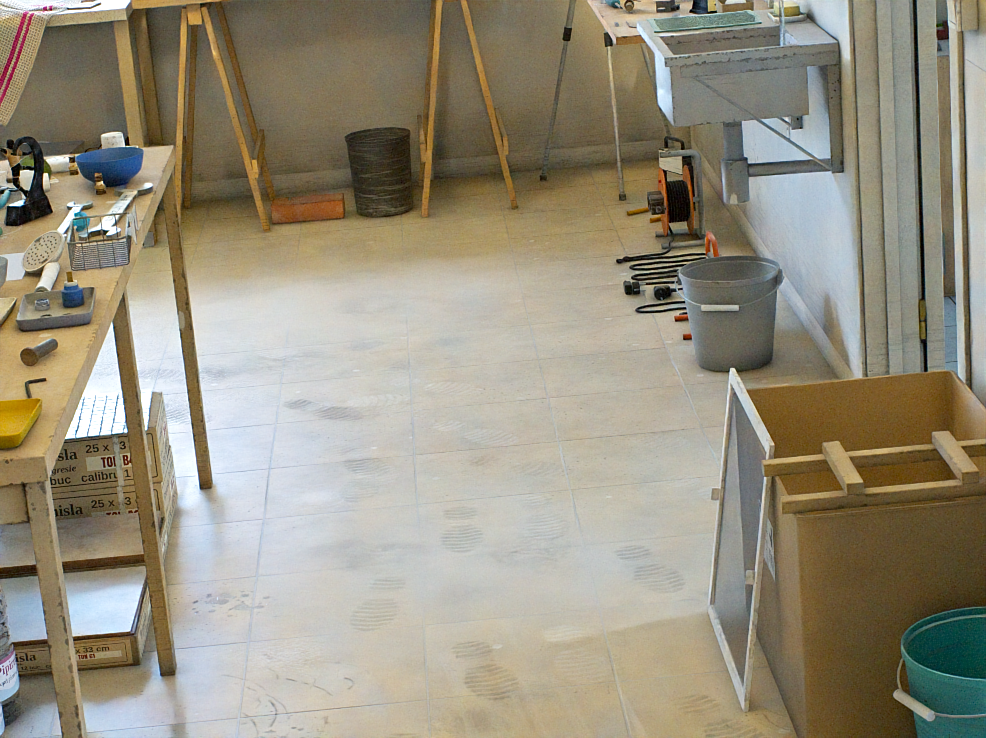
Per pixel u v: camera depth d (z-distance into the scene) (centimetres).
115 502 493.7
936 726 345.2
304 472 529.7
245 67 804.7
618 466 515.8
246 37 801.8
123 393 410.8
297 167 815.7
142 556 466.4
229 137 811.5
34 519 309.1
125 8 734.9
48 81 802.9
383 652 428.9
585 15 805.2
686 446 524.8
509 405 564.6
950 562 361.6
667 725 390.0
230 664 429.5
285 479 526.2
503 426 549.5
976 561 361.8
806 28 541.7
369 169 765.8
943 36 627.8
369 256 720.3
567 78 811.3
